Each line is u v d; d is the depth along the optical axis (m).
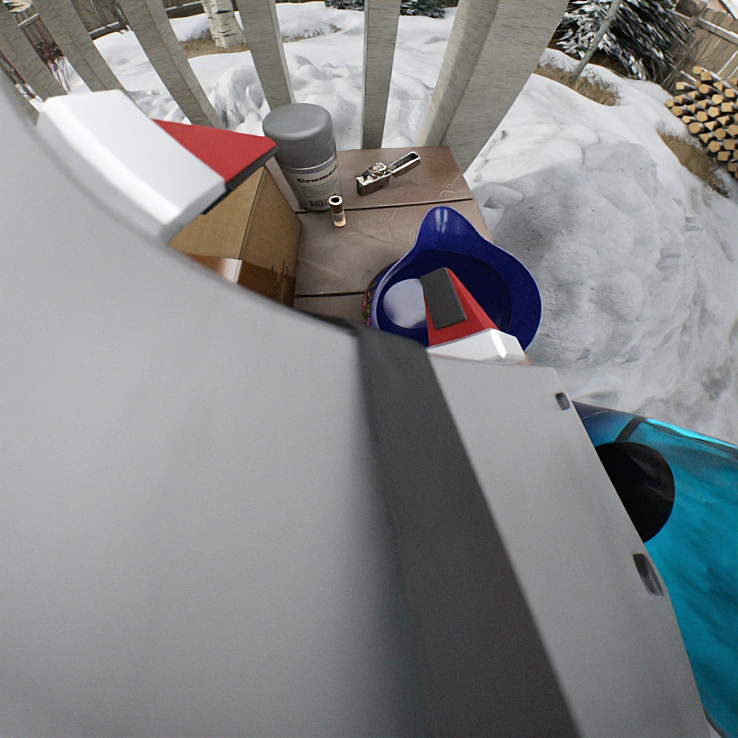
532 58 0.236
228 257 0.112
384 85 0.297
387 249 0.240
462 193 0.290
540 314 0.096
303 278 0.215
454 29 0.268
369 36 0.233
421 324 0.181
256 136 0.055
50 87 0.199
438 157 0.333
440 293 0.073
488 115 0.326
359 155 0.332
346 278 0.217
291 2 2.905
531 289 0.110
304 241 0.244
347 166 0.318
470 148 0.399
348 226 0.258
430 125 0.412
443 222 0.140
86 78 0.204
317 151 0.168
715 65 1.171
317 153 0.170
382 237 0.249
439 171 0.315
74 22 0.145
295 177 0.194
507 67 0.249
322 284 0.212
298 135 0.150
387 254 0.236
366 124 0.361
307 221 0.261
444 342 0.056
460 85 0.287
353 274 0.220
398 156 0.332
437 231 0.141
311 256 0.232
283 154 0.166
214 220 0.127
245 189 0.143
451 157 0.333
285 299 0.172
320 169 0.190
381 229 0.256
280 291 0.162
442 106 0.352
